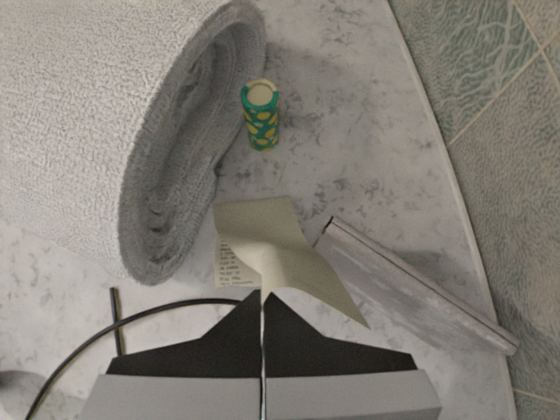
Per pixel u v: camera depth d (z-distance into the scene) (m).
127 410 0.067
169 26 0.178
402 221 0.277
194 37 0.178
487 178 0.245
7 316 0.258
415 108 0.302
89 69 0.171
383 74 0.311
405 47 0.316
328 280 0.158
